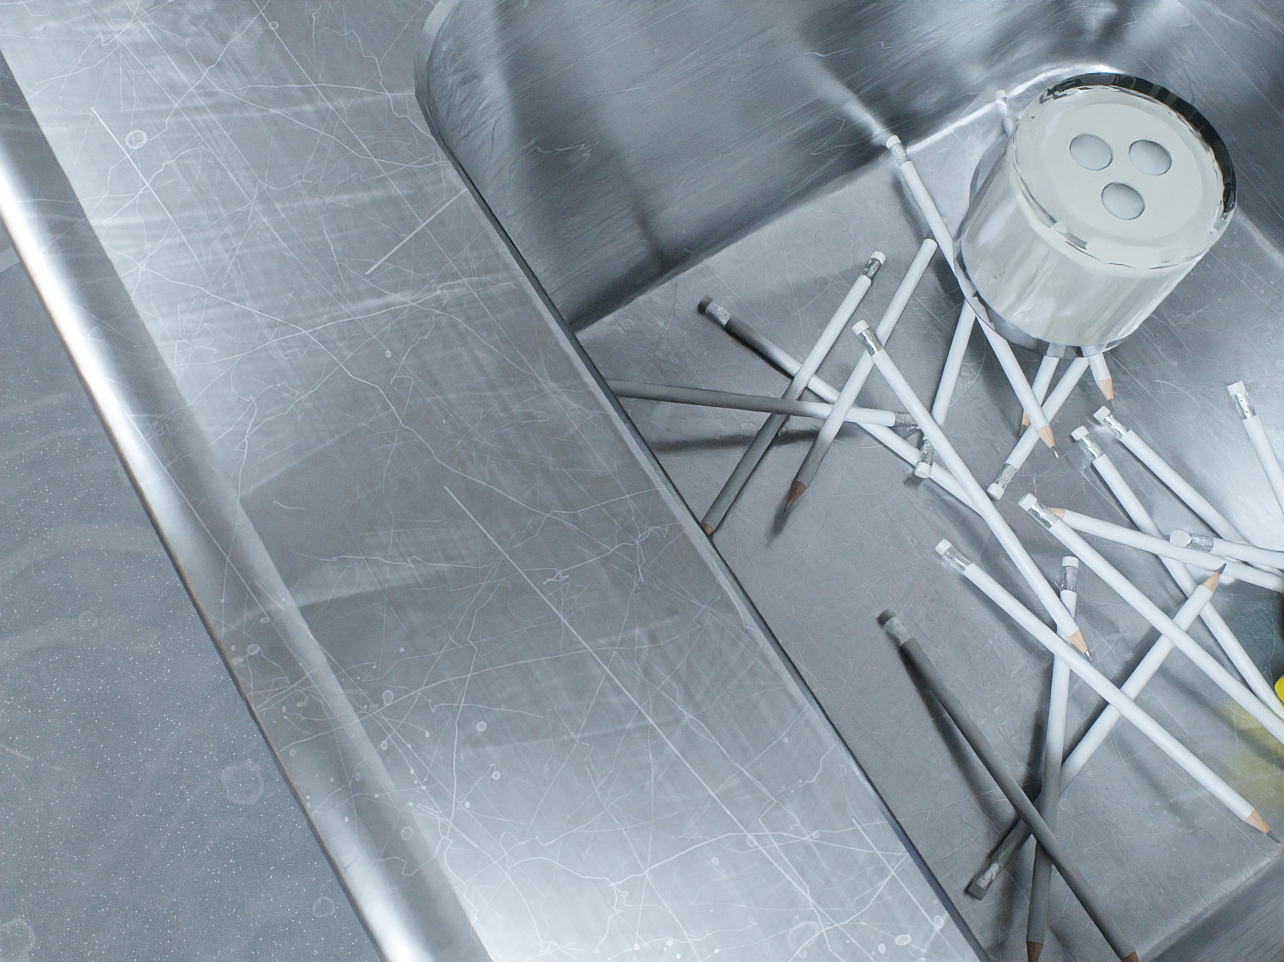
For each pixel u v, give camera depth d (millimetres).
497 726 282
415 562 294
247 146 330
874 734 526
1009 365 559
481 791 278
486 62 381
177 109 334
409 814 276
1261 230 595
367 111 333
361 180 327
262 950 1099
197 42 341
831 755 280
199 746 1156
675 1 412
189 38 341
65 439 1251
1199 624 540
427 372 309
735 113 501
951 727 527
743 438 567
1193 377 577
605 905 270
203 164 328
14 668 1178
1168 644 518
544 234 495
